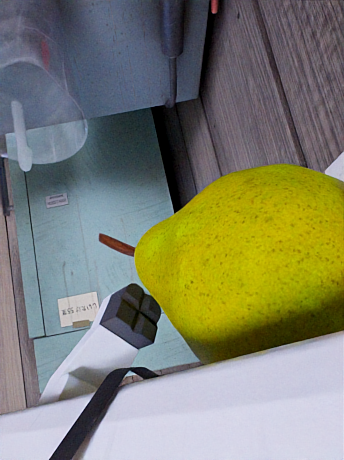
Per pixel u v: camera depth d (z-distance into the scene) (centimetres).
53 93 35.0
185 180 73.2
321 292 5.3
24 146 87.0
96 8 27.2
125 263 80.6
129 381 124.6
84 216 83.0
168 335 77.2
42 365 76.1
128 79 35.1
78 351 8.4
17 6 25.9
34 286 79.7
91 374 8.7
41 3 26.0
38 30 28.0
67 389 7.5
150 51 32.3
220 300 5.9
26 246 81.7
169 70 33.2
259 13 22.9
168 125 86.0
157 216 82.8
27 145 87.0
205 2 28.6
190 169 63.9
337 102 16.1
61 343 77.0
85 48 30.5
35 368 125.4
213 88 37.0
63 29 28.4
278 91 21.8
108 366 9.0
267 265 5.4
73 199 83.9
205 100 40.3
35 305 78.8
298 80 19.2
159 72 35.1
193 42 32.3
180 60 34.1
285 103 21.6
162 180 84.7
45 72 32.2
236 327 5.9
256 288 5.5
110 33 29.6
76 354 8.4
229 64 30.2
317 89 17.5
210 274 6.1
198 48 33.1
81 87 34.9
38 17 27.0
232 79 30.1
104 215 83.0
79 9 27.0
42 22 27.4
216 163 42.3
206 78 39.2
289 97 20.6
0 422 7.2
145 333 9.0
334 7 15.0
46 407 5.8
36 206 83.7
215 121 39.0
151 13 28.5
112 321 8.6
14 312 130.0
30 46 29.3
